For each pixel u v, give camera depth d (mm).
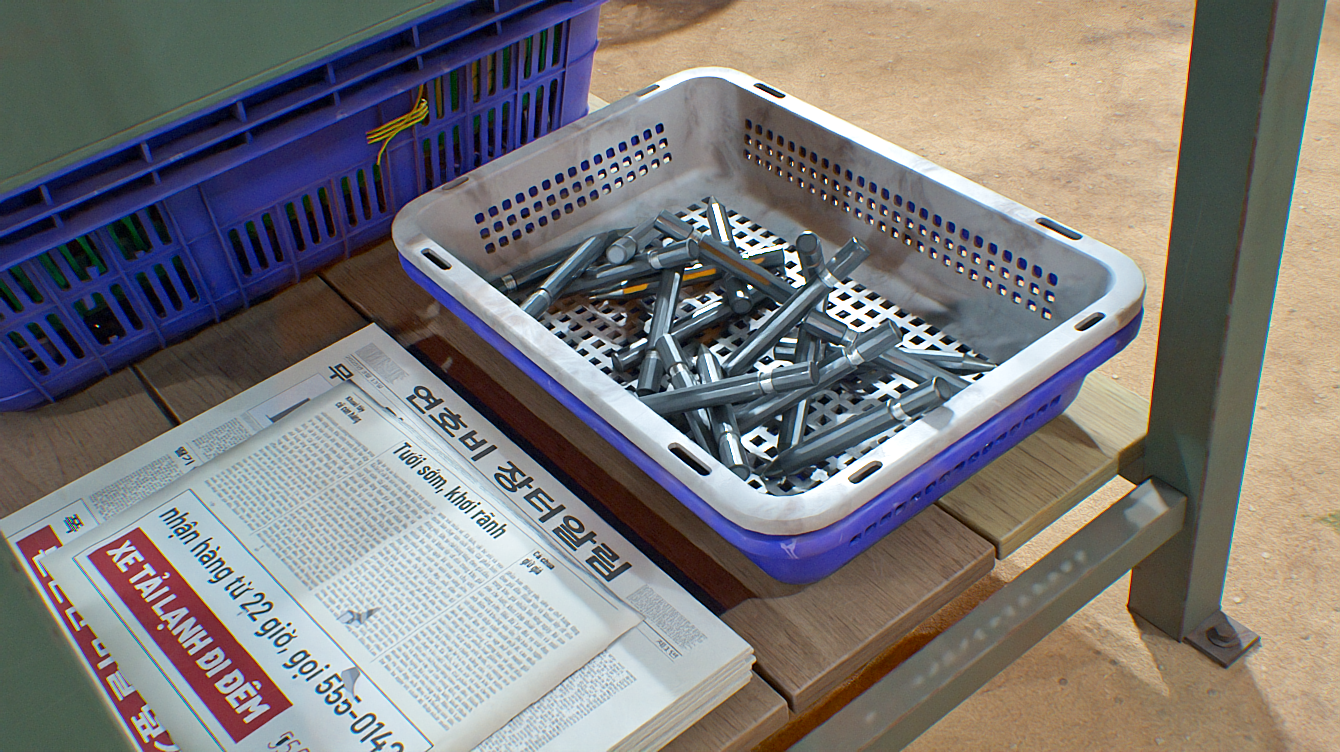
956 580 742
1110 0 1503
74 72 354
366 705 689
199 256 945
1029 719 830
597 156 973
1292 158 664
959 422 688
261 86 868
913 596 733
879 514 680
